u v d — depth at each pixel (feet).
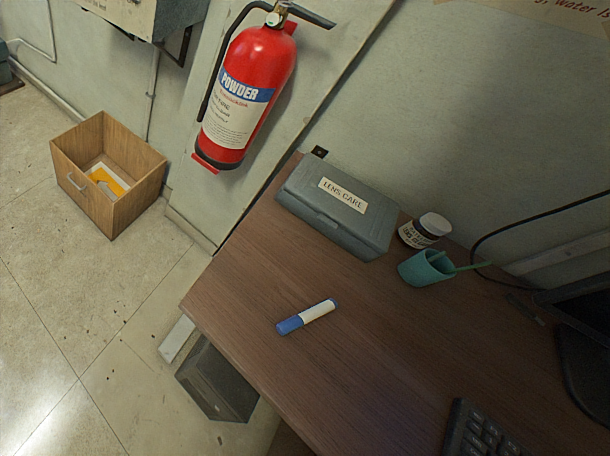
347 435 1.402
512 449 1.351
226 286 1.851
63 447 2.909
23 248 4.292
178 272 4.202
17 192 4.961
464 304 1.875
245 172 3.125
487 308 1.867
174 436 3.019
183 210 4.415
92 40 4.476
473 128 1.867
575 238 1.772
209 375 2.498
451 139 1.971
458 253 2.128
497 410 1.508
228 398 2.400
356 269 1.989
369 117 2.261
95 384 3.266
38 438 2.941
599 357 1.680
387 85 2.084
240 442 3.021
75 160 5.109
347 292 1.877
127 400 3.190
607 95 1.458
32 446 2.899
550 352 1.714
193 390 2.993
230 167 2.607
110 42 4.175
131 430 3.028
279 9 1.781
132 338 3.597
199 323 1.695
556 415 1.511
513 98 1.685
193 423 3.098
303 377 1.549
